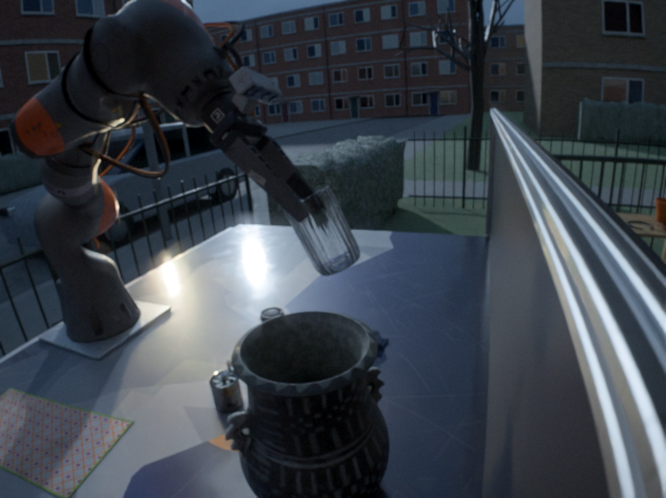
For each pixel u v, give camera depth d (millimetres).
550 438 188
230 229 2127
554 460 172
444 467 645
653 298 77
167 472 669
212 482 648
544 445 200
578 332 93
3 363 1008
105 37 424
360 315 1166
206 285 1448
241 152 450
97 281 1086
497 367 624
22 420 785
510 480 305
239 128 471
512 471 303
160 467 680
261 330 603
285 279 1449
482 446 678
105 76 451
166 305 1314
